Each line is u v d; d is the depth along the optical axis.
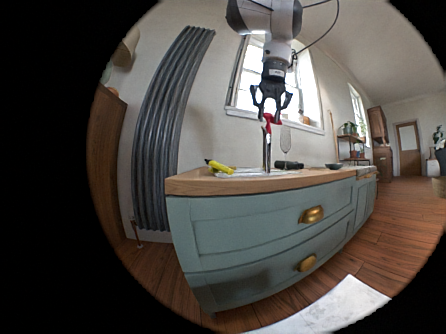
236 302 0.142
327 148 1.198
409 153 2.297
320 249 0.318
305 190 0.281
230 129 0.693
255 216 0.216
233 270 0.164
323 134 1.154
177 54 0.405
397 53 1.011
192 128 0.571
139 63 0.338
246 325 0.102
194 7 0.489
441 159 0.876
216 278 0.141
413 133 2.165
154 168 0.356
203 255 0.146
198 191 0.163
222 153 0.656
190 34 0.431
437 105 1.206
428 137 1.637
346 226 0.424
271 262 0.211
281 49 0.215
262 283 0.196
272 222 0.235
